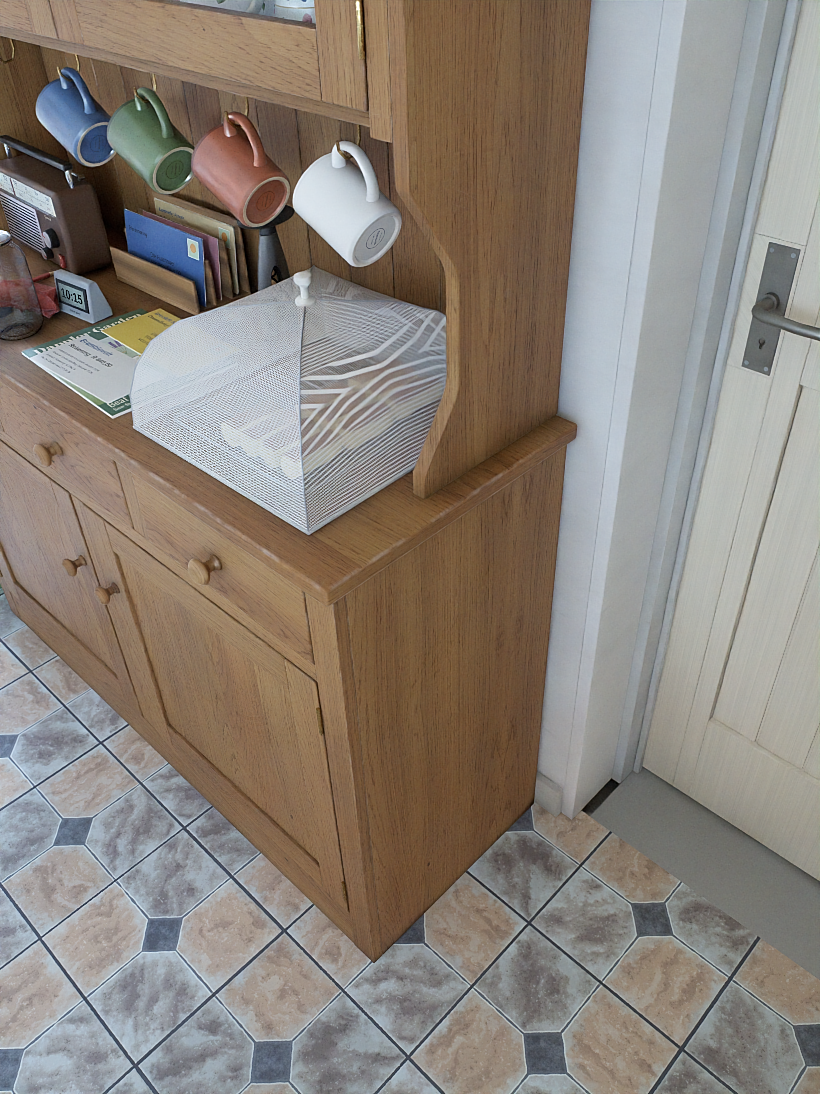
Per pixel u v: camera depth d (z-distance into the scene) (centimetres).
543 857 167.0
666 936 154.8
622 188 101.9
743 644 148.3
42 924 159.6
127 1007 148.2
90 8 106.7
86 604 173.9
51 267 167.0
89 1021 146.6
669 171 98.6
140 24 101.5
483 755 148.4
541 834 170.7
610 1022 144.3
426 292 127.5
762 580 139.5
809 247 109.5
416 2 76.3
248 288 153.8
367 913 142.5
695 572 146.9
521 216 98.7
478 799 154.8
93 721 194.9
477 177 91.0
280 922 158.7
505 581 128.0
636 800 175.9
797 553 132.7
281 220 133.2
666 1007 145.8
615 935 155.2
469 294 98.0
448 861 156.9
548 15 88.4
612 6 92.9
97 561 154.2
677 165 99.3
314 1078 139.1
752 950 152.6
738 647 149.4
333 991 149.2
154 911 160.9
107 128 119.4
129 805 178.2
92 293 145.8
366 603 105.3
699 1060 139.6
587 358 116.9
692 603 150.6
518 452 115.7
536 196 99.1
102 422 124.2
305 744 126.3
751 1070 138.3
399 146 83.2
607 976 149.9
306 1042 143.2
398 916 151.4
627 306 108.9
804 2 97.5
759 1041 141.5
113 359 136.8
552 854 167.4
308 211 98.8
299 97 92.8
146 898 162.9
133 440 120.4
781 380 120.3
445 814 147.5
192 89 142.8
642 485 129.5
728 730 159.5
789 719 149.1
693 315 118.1
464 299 97.7
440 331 120.2
